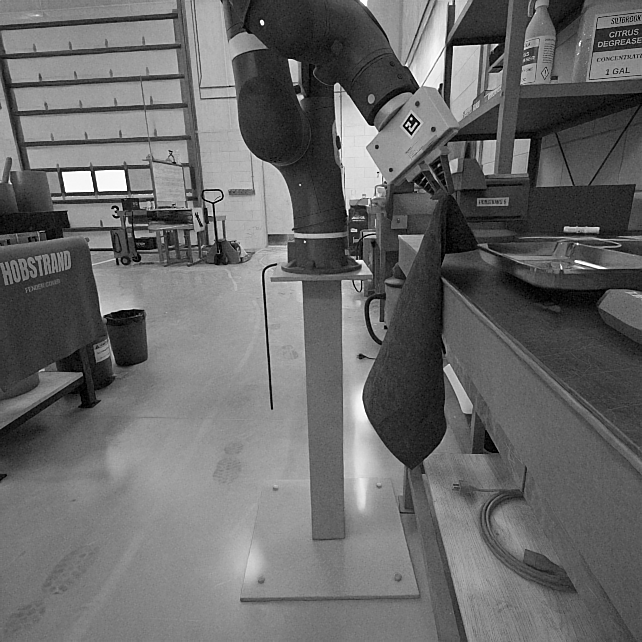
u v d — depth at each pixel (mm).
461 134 1946
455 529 1050
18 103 8676
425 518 1113
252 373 2527
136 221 7495
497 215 944
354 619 1035
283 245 9238
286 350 2897
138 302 4427
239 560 1214
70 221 9318
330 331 1069
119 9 8053
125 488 1535
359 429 1884
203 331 3374
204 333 3322
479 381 416
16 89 8597
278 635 1002
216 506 1432
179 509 1423
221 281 5467
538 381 281
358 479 1529
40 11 8181
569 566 387
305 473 1592
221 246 6775
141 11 7990
